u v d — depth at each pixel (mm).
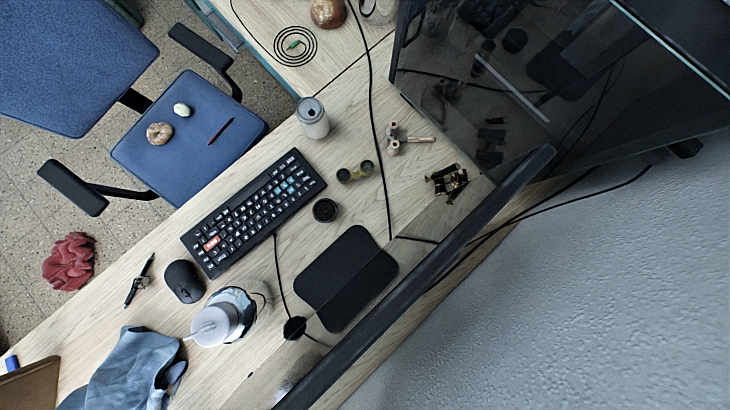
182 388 550
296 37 686
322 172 628
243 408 250
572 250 393
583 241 391
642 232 321
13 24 593
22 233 1319
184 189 896
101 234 1322
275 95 1454
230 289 490
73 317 570
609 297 284
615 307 269
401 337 570
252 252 596
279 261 594
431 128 649
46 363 531
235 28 713
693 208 293
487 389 307
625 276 289
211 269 567
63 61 692
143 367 511
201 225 588
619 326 251
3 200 1345
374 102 658
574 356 260
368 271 372
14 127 1408
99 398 461
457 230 189
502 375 307
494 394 294
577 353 260
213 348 563
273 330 570
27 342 561
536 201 622
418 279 181
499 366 321
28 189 1355
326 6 639
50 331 565
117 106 1434
